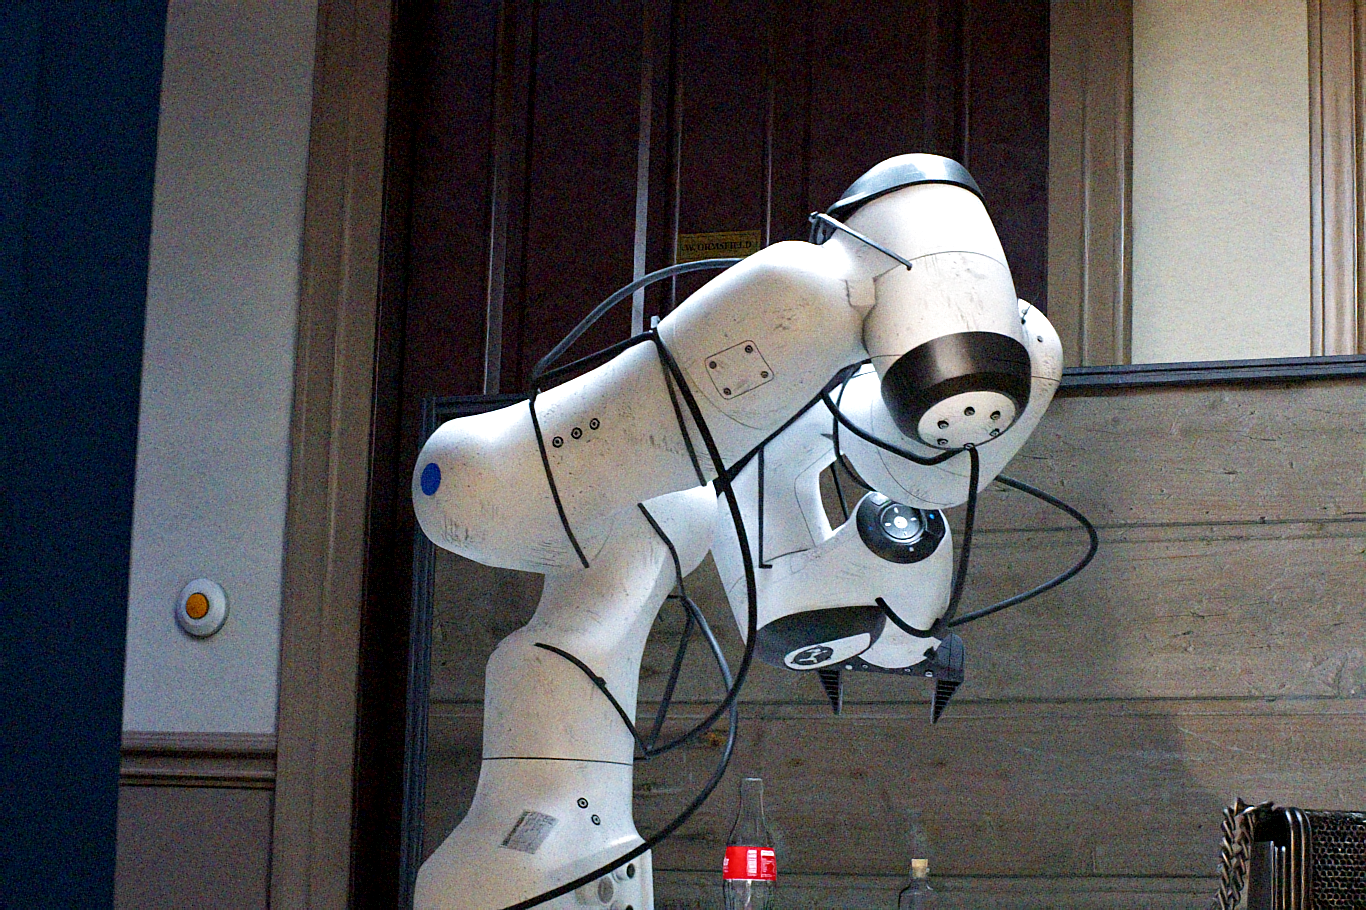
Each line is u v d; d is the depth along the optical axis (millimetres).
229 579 3974
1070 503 3345
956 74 3770
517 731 2283
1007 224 3710
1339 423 3232
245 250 4039
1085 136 3608
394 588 3949
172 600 4002
